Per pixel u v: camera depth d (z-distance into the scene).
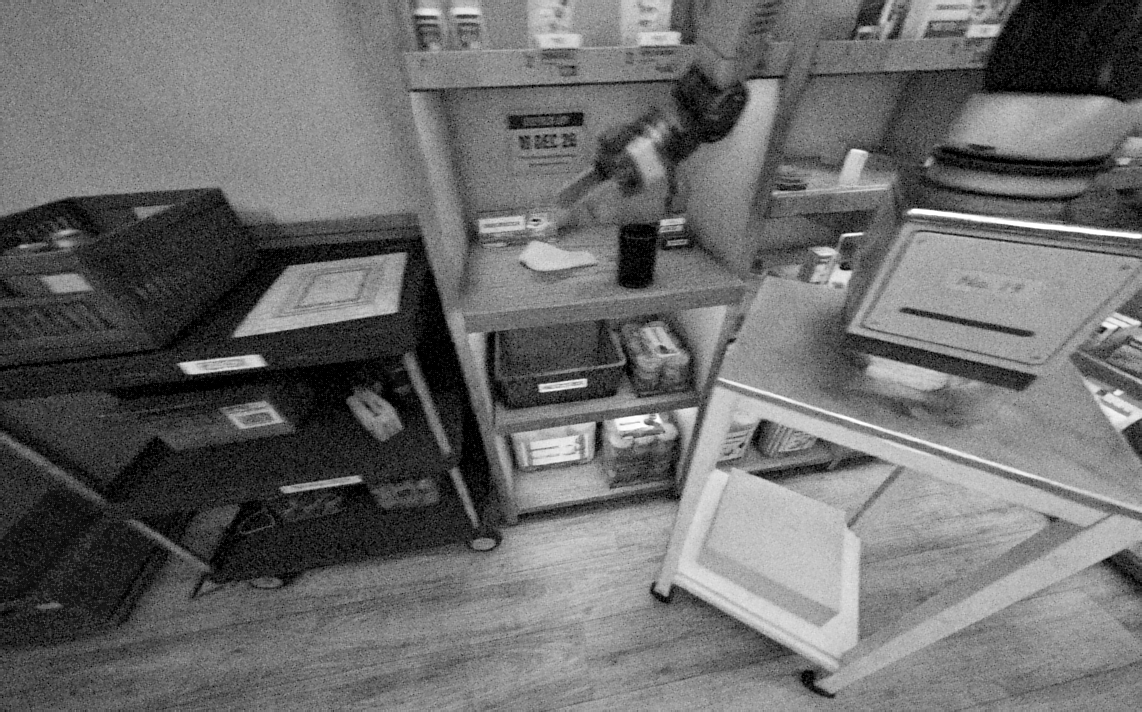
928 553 1.223
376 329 0.687
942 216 0.389
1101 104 0.355
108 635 1.101
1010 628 1.057
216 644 1.076
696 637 1.059
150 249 0.651
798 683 0.975
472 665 1.023
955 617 0.579
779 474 1.472
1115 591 1.123
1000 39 0.394
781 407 0.532
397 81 0.521
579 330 1.200
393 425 0.937
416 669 1.019
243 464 0.893
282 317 0.721
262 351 0.619
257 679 1.011
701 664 1.011
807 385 0.539
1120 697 0.938
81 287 0.558
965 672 0.984
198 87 0.790
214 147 0.856
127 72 0.759
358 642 1.071
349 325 0.701
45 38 0.713
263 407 0.898
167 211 0.690
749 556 0.915
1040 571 0.469
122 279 0.597
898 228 0.422
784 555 0.915
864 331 0.491
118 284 0.587
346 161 0.915
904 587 1.146
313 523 1.150
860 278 0.513
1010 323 0.409
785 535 0.954
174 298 0.680
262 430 0.941
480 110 0.880
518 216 0.938
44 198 0.863
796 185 0.768
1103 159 0.406
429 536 1.108
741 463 1.401
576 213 0.478
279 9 0.739
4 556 1.146
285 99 0.825
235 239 0.856
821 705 0.941
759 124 0.676
